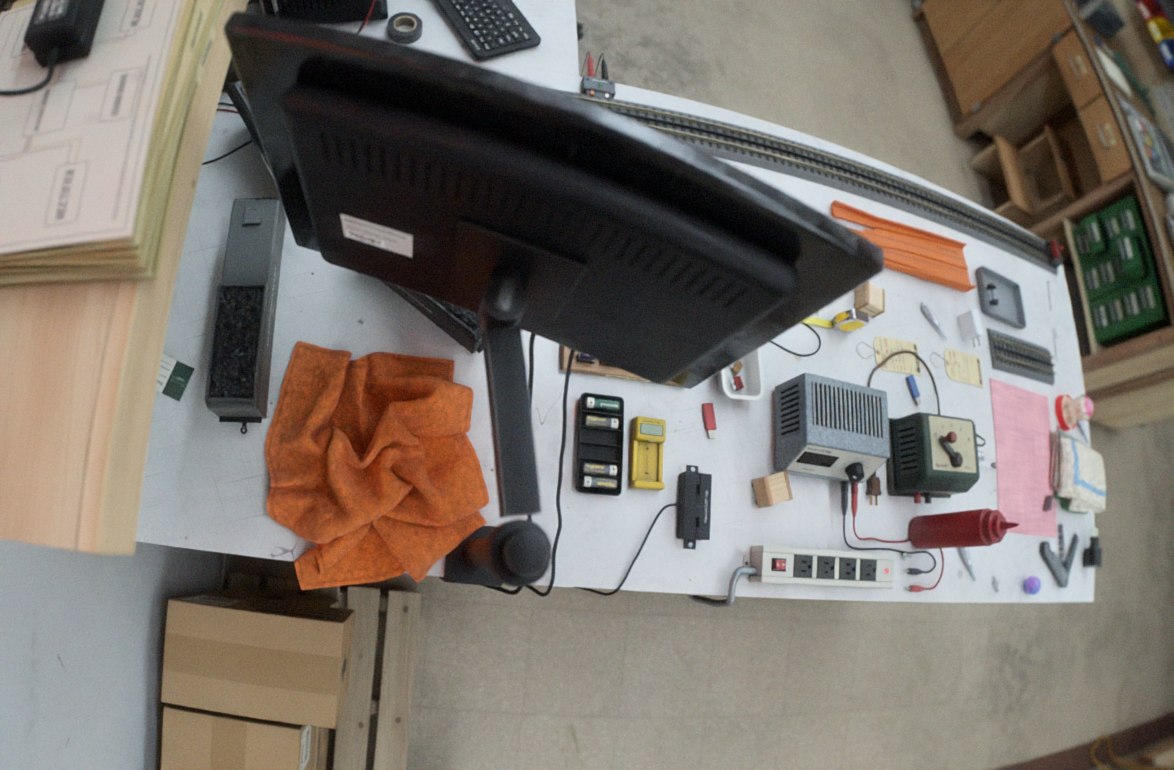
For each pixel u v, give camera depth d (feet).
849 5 6.533
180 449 2.588
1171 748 4.271
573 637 5.409
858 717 5.281
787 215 1.076
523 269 1.551
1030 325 2.717
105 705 3.088
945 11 5.718
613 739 5.289
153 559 3.737
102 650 3.054
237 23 1.121
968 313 2.606
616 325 1.686
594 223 1.261
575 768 5.256
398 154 1.272
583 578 2.526
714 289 1.300
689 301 1.398
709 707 5.319
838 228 1.068
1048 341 2.707
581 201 1.213
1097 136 3.597
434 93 1.162
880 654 5.363
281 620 3.550
